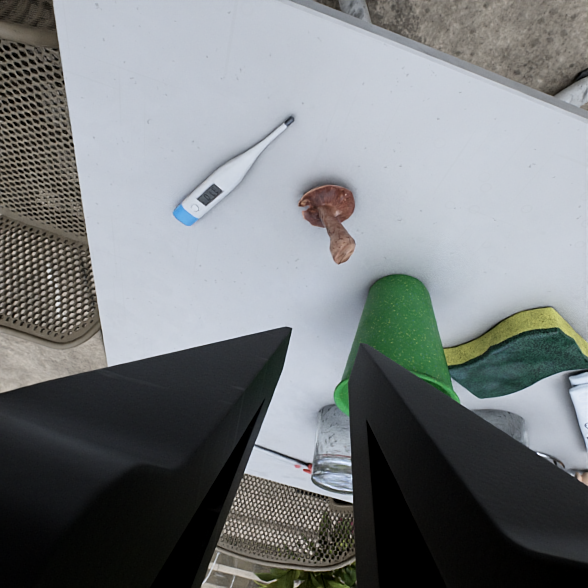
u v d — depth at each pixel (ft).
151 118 0.890
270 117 0.841
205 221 1.088
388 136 0.825
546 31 2.618
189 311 1.413
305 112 0.820
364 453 0.228
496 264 1.018
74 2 0.741
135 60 0.802
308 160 0.899
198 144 0.918
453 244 0.997
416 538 0.191
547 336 1.046
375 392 0.231
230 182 0.941
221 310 1.374
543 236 0.933
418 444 0.166
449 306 1.161
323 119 0.824
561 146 0.776
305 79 0.772
